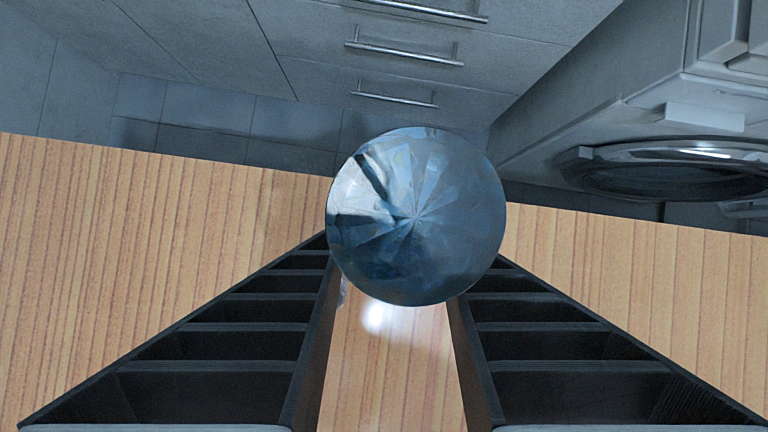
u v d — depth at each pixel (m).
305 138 1.274
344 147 1.279
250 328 0.070
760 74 0.448
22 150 0.430
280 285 0.089
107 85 1.204
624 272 0.459
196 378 0.062
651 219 1.321
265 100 1.274
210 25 0.790
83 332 0.423
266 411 0.066
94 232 0.429
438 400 0.439
